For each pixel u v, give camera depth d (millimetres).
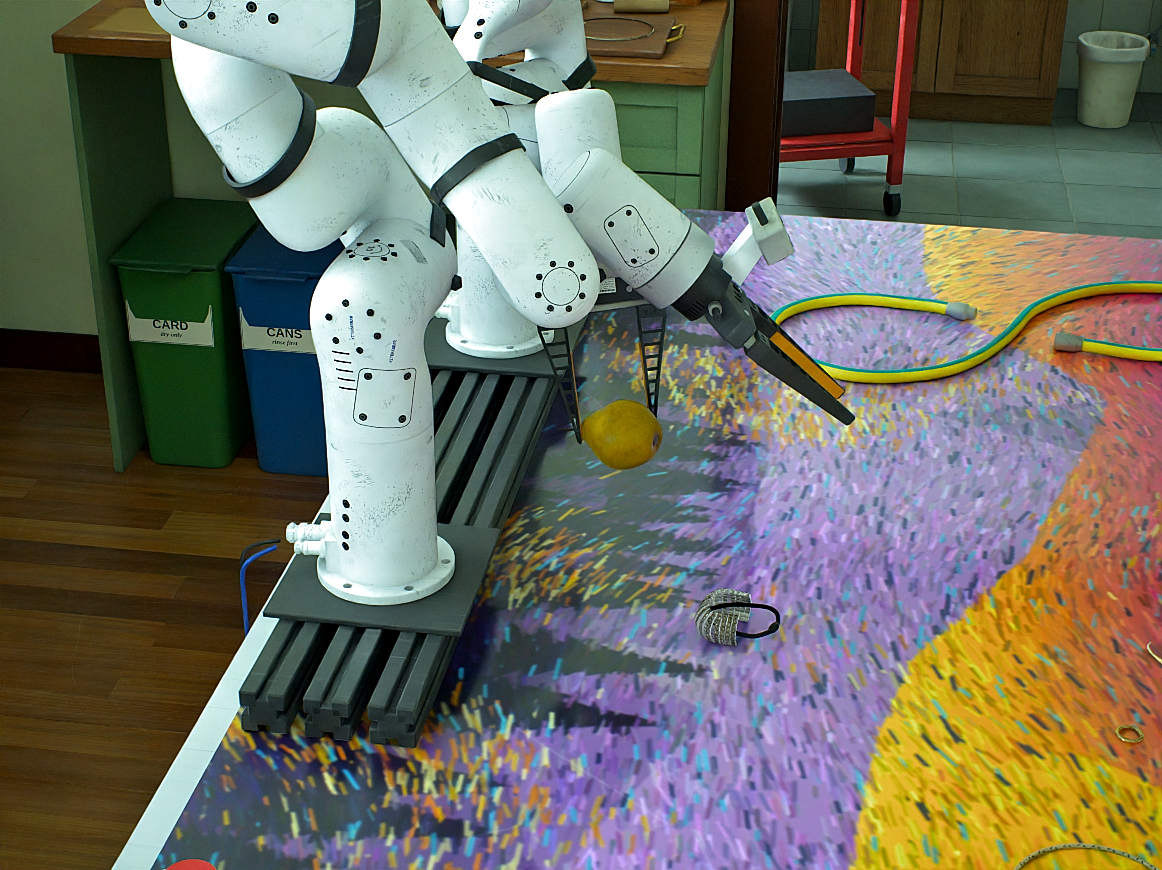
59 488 3664
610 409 1699
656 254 1537
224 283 3573
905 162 5406
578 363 2214
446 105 1475
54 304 4071
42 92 3846
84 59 3380
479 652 1677
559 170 1698
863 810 1485
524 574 1795
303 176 1516
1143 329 2313
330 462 1639
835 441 2043
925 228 2612
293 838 1449
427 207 1642
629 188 1529
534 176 1470
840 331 2301
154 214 3738
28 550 3457
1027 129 5680
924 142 5565
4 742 2941
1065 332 2303
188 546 3473
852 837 1455
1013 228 4946
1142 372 2203
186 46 1514
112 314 3603
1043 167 5375
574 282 1479
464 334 2141
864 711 1602
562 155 1694
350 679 1569
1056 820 1476
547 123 1700
